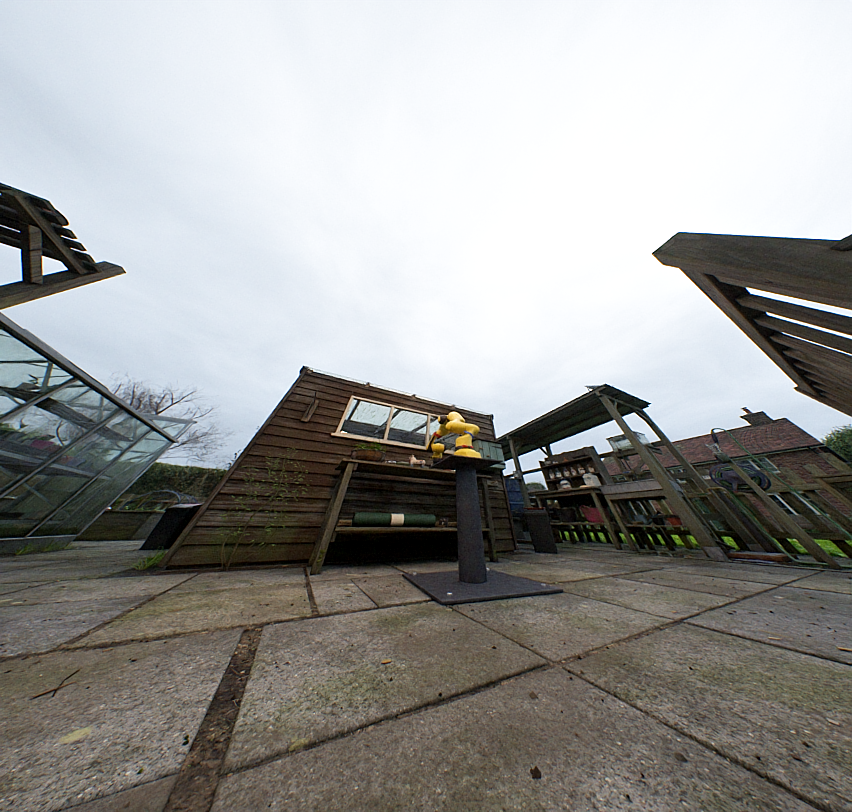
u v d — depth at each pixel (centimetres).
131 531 307.1
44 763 23.6
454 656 43.4
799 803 20.9
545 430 432.1
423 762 24.0
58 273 76.7
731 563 163.0
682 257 40.0
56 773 22.7
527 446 507.9
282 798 20.7
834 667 41.6
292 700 32.4
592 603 74.7
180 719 29.1
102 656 42.5
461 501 118.9
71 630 52.5
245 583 94.7
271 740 26.4
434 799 20.8
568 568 136.9
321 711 30.5
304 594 81.0
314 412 209.2
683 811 20.2
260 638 50.1
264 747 25.5
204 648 45.5
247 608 67.1
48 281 73.7
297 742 26.2
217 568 123.2
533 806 20.4
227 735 27.4
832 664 42.5
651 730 28.2
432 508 201.8
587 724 28.9
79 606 67.1
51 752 24.8
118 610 64.5
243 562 130.7
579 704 32.2
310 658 42.5
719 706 32.2
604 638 51.6
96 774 22.6
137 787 21.6
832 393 71.2
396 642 48.5
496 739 26.7
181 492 864.4
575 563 155.5
